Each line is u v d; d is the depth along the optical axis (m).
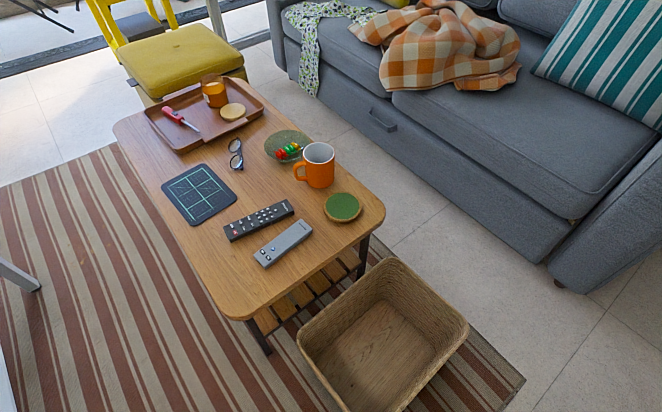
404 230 1.296
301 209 0.832
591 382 0.970
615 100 1.004
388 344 1.020
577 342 1.039
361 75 1.299
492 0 1.332
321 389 0.951
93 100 1.819
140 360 0.998
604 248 0.889
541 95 1.097
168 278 1.162
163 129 1.016
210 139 0.950
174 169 0.917
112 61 2.071
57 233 1.277
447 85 1.129
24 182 1.439
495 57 1.108
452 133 1.087
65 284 1.149
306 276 0.730
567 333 1.055
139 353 1.010
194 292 1.131
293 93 1.862
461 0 1.425
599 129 0.980
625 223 0.816
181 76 1.213
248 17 2.456
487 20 1.150
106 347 1.021
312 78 1.581
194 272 1.177
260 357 1.004
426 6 1.213
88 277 1.165
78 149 1.578
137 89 1.401
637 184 0.760
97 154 1.546
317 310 1.093
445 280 1.167
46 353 1.010
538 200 0.961
